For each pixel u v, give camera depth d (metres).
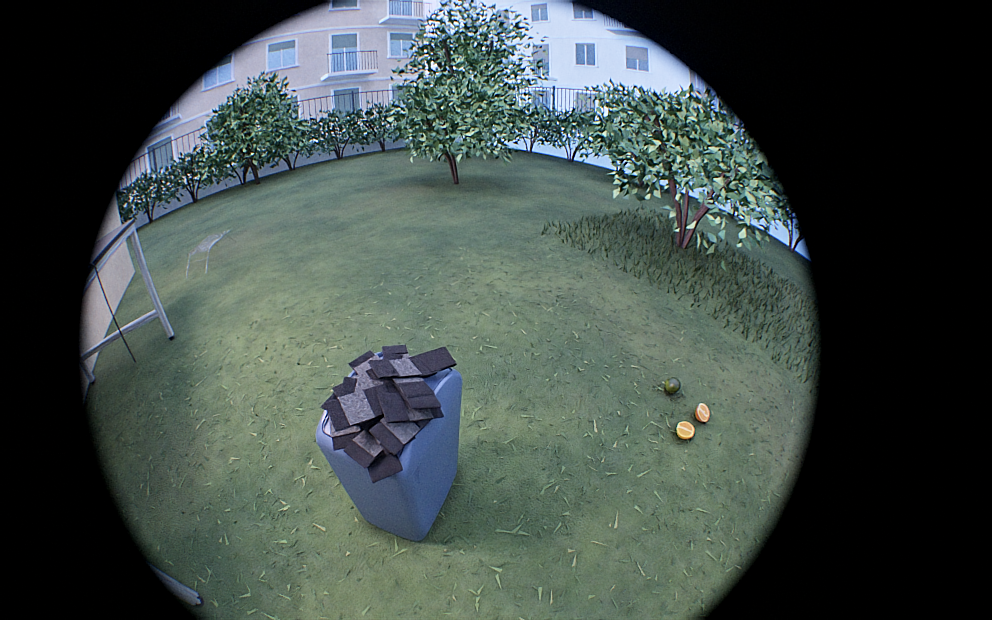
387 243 2.556
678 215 2.469
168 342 1.650
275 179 6.160
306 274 2.201
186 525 0.823
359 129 7.082
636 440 1.108
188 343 1.632
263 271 2.305
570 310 1.772
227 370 1.447
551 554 0.824
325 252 2.489
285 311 1.837
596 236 2.650
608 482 0.990
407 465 0.612
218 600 0.644
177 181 5.335
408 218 3.042
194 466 1.018
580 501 0.948
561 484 1.002
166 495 0.896
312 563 0.801
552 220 2.986
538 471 1.045
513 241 2.538
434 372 0.740
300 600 0.705
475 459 1.093
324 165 6.881
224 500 0.928
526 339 1.582
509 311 1.768
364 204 3.558
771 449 0.962
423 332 1.640
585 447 1.105
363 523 0.914
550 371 1.410
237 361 1.499
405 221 2.973
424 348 1.546
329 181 5.001
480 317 1.729
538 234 2.672
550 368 1.424
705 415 1.123
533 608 0.703
